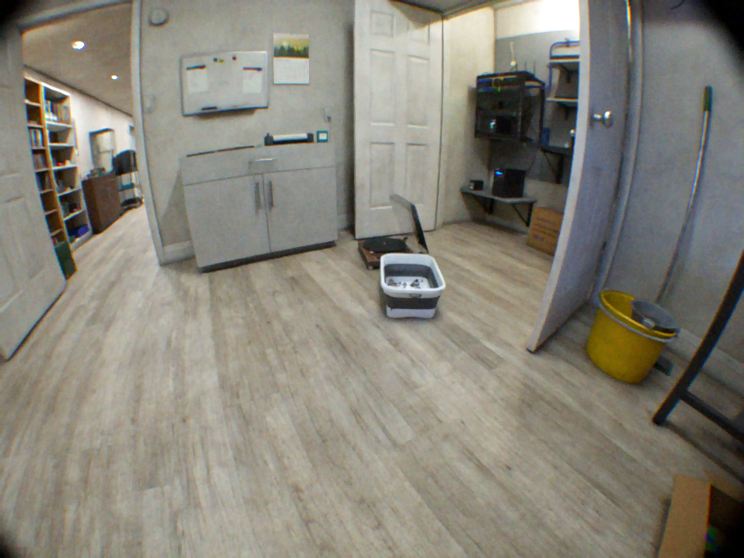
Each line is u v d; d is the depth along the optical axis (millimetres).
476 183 2571
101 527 406
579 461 618
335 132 2183
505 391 906
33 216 1183
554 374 953
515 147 2400
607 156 870
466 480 634
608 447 632
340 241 2286
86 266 1986
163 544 426
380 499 603
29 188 1119
